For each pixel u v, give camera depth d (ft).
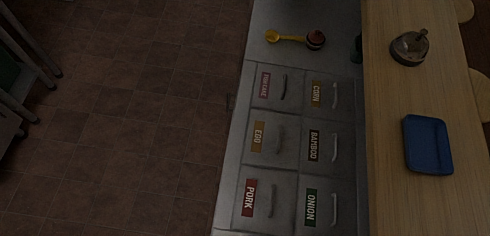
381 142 2.000
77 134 5.663
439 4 2.647
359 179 2.801
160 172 5.474
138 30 6.873
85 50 6.514
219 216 2.554
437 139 2.028
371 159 1.992
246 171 2.738
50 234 4.880
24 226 4.902
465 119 2.134
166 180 5.419
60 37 6.611
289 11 3.682
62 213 5.033
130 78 6.296
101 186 5.278
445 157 1.952
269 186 2.694
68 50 6.478
